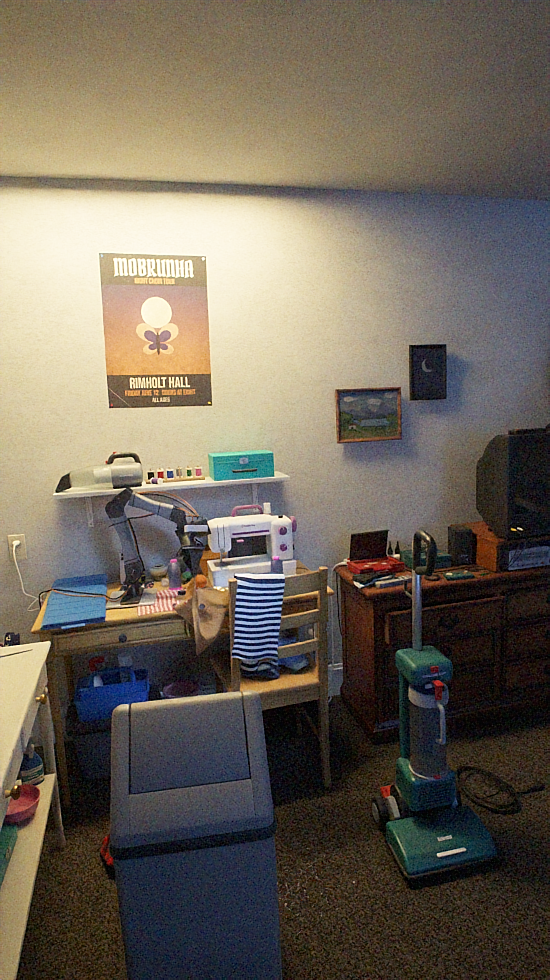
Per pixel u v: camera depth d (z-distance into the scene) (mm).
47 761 1967
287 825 2094
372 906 1736
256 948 1280
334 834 2039
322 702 2267
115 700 2383
